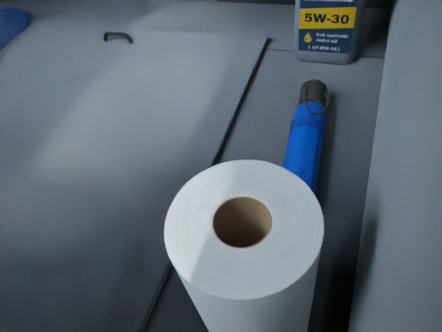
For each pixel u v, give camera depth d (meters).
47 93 0.763
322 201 0.530
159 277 0.483
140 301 0.468
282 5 0.858
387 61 0.602
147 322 0.462
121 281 0.488
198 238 0.258
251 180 0.282
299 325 0.321
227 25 0.841
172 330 0.451
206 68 0.738
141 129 0.658
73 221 0.558
